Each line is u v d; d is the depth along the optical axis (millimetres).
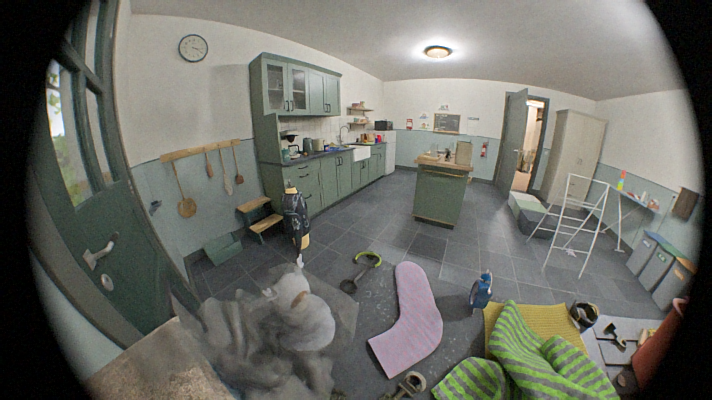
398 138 4737
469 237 1866
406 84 4021
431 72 3178
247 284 1226
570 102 2001
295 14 1201
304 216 1640
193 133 1178
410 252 1697
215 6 711
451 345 201
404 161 4897
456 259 1545
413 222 2250
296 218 1460
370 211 2563
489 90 3027
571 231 1647
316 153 2196
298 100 2119
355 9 1229
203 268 1287
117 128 363
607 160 1463
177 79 870
